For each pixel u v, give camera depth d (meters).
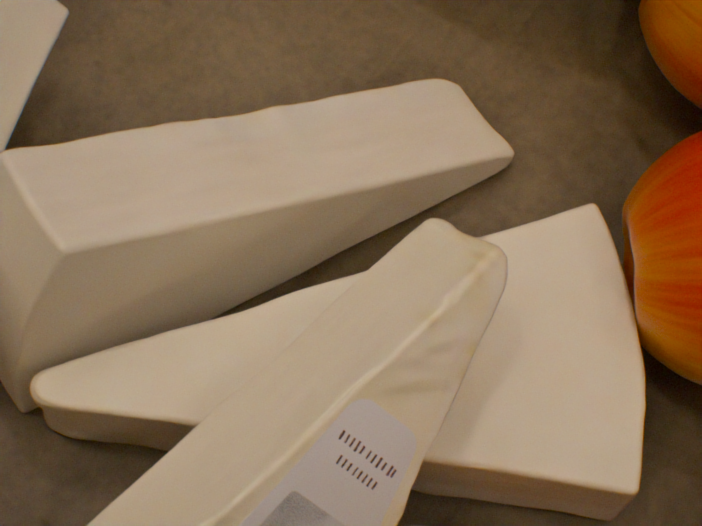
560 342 0.476
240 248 0.478
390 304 0.438
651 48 0.516
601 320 0.479
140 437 0.483
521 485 0.473
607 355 0.476
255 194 0.467
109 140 0.458
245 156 0.476
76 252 0.430
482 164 0.518
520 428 0.466
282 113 0.493
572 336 0.477
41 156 0.444
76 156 0.450
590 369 0.474
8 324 0.456
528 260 0.485
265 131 0.487
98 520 0.424
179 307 0.488
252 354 0.469
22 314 0.447
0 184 0.442
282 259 0.498
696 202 0.458
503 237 0.487
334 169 0.488
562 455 0.464
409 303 0.435
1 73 0.463
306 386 0.429
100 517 0.425
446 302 0.429
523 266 0.484
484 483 0.476
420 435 0.432
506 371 0.472
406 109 0.518
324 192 0.479
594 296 0.482
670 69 0.511
